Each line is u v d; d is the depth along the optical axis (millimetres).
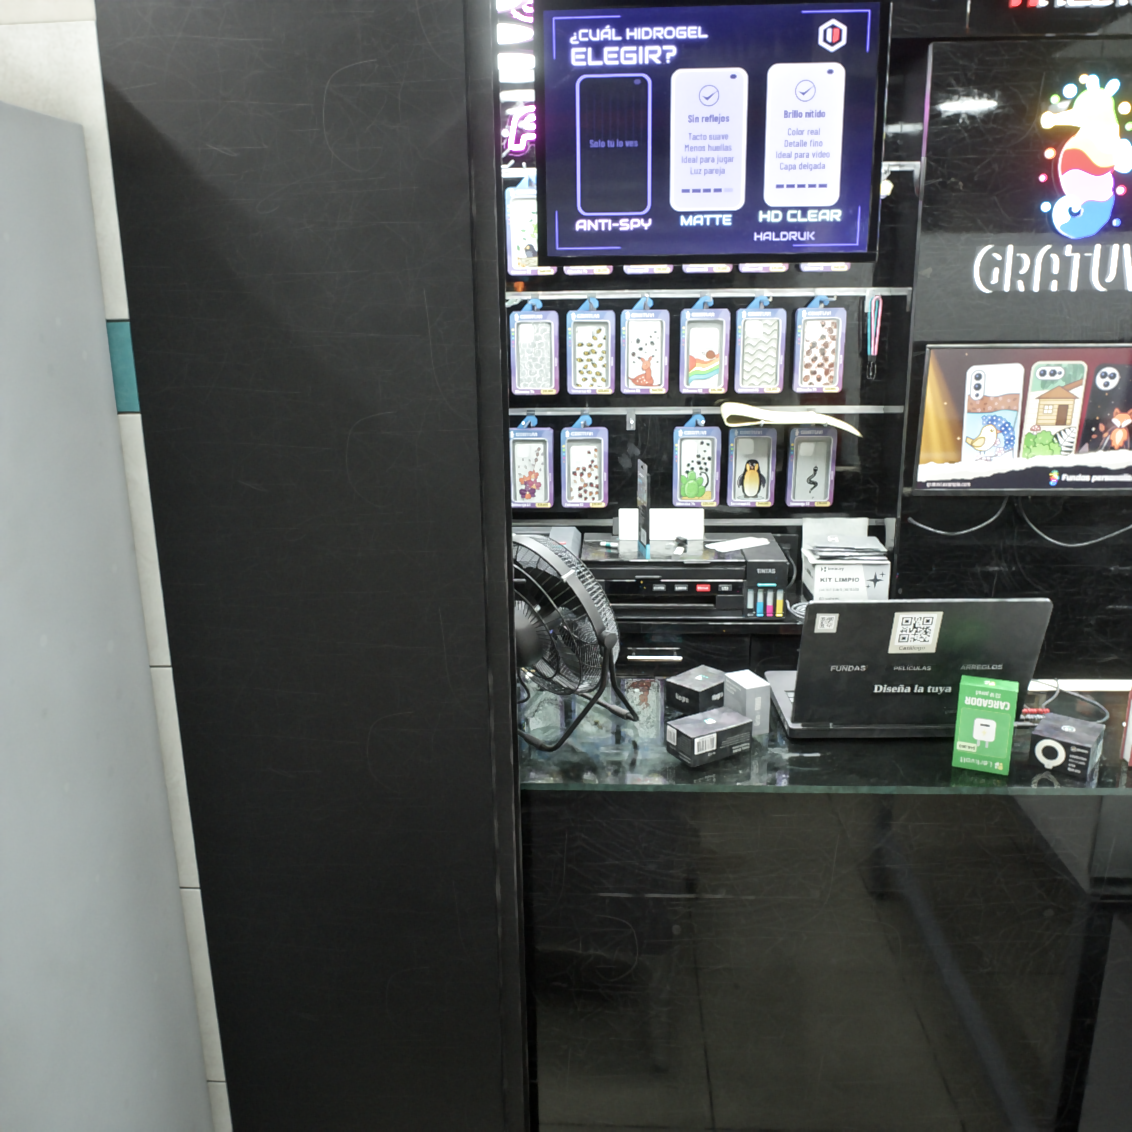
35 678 952
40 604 961
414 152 1024
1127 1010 1380
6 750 906
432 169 1027
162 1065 1213
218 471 1124
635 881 1367
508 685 1186
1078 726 1354
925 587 2420
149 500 1138
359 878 1251
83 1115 1031
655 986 1409
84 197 1037
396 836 1233
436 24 991
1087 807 1303
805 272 2445
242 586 1158
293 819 1234
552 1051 1448
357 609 1158
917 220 2233
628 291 2479
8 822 908
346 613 1160
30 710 944
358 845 1239
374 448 1107
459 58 998
